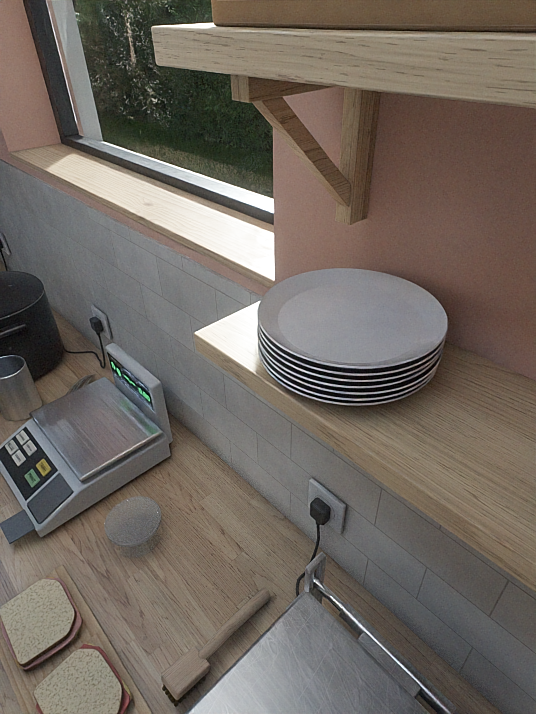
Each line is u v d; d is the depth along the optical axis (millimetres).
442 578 728
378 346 454
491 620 685
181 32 365
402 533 755
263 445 985
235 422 1039
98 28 8413
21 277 1450
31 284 1421
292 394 475
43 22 1316
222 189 1036
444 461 402
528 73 212
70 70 1443
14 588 939
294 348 448
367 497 784
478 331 512
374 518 795
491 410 451
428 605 786
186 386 1158
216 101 6767
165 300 1039
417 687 661
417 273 538
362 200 535
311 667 663
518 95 218
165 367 1208
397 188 511
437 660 821
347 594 912
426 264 524
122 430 1134
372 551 844
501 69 219
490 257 468
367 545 848
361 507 810
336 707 626
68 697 749
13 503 1098
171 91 7287
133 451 1112
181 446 1225
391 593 857
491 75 223
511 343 490
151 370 1294
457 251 491
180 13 7156
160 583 938
